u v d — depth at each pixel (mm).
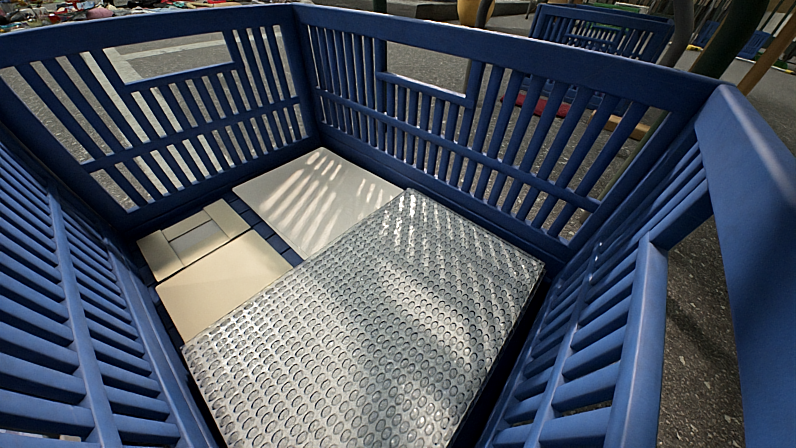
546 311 235
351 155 440
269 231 334
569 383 117
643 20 570
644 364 79
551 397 125
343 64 339
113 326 170
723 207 78
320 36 336
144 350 182
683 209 105
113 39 225
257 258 285
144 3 2346
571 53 176
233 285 259
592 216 228
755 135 82
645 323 89
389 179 405
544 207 259
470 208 324
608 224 203
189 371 213
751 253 58
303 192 367
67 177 244
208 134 333
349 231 316
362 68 322
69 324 131
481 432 189
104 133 253
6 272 116
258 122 377
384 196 367
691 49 2006
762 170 69
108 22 217
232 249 292
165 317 246
